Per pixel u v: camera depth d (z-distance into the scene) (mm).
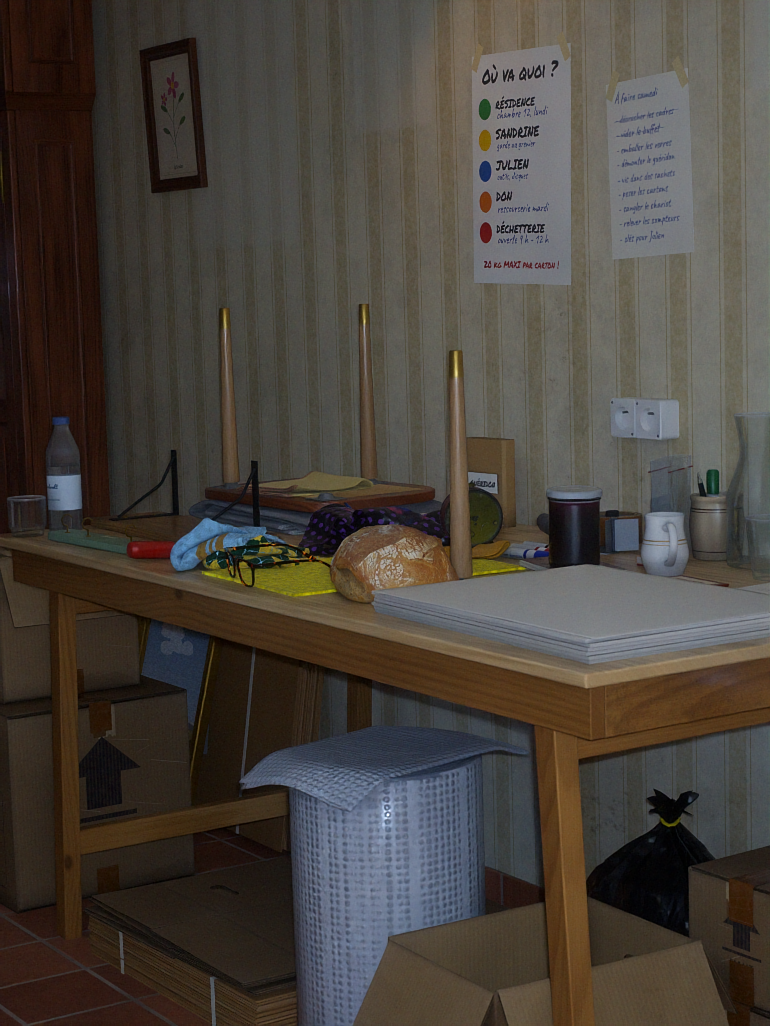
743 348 3234
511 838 3899
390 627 2669
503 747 3131
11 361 5095
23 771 3980
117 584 3431
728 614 2513
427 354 3990
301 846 3060
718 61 3223
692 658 2406
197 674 4654
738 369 3248
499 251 3757
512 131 3691
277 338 4481
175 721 4163
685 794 3176
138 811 4131
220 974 3302
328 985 3042
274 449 4537
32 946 3804
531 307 3693
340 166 4197
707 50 3242
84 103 5072
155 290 4962
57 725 3771
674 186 3335
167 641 4800
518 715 2487
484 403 3844
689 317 3335
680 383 3369
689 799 3177
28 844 3999
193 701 4650
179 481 4946
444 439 3967
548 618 2521
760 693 2512
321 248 4290
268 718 4417
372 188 4103
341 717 4396
